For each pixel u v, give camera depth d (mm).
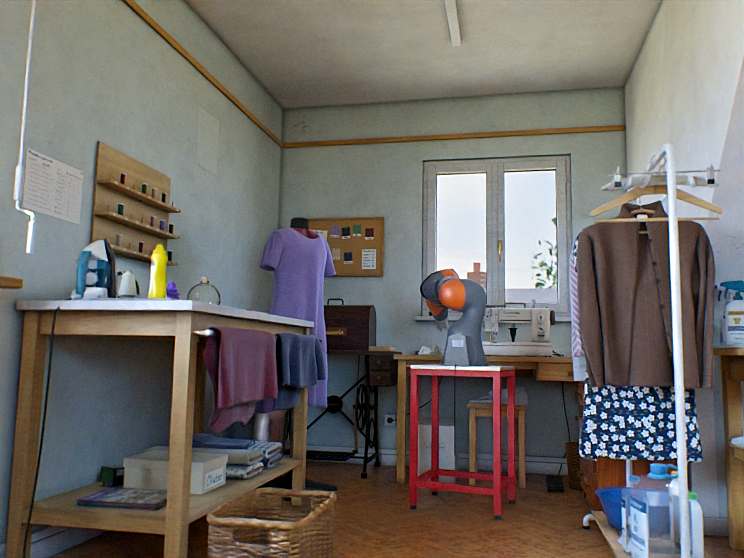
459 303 3176
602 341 2451
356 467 4145
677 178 2168
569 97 4288
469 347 3123
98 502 2114
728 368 2572
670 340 2381
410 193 4437
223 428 2152
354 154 4555
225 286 3725
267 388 2401
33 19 2108
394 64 3951
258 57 3889
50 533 2271
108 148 2613
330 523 2072
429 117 4473
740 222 2491
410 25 3478
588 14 3335
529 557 2355
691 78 2707
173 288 2303
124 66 2748
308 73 4100
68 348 2384
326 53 3821
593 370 2415
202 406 3274
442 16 3380
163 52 3063
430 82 4203
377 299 4397
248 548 1790
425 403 4246
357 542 2504
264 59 3914
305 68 4028
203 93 3468
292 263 3412
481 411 3691
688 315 2373
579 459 3556
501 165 4341
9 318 2102
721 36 2331
